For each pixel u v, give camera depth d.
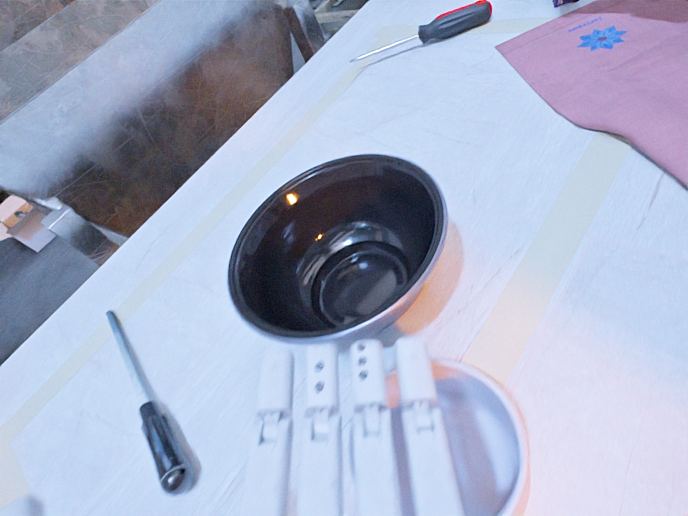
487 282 0.304
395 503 0.132
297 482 0.268
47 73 0.913
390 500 0.133
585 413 0.231
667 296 0.252
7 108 0.879
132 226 0.668
